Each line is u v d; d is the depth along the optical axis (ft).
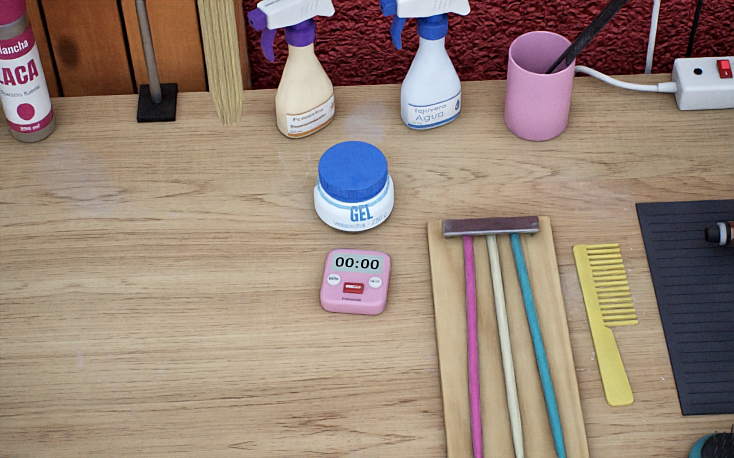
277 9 4.755
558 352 4.502
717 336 4.572
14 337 4.623
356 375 4.503
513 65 4.990
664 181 5.043
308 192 5.033
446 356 4.498
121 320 4.663
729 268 4.760
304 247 4.862
